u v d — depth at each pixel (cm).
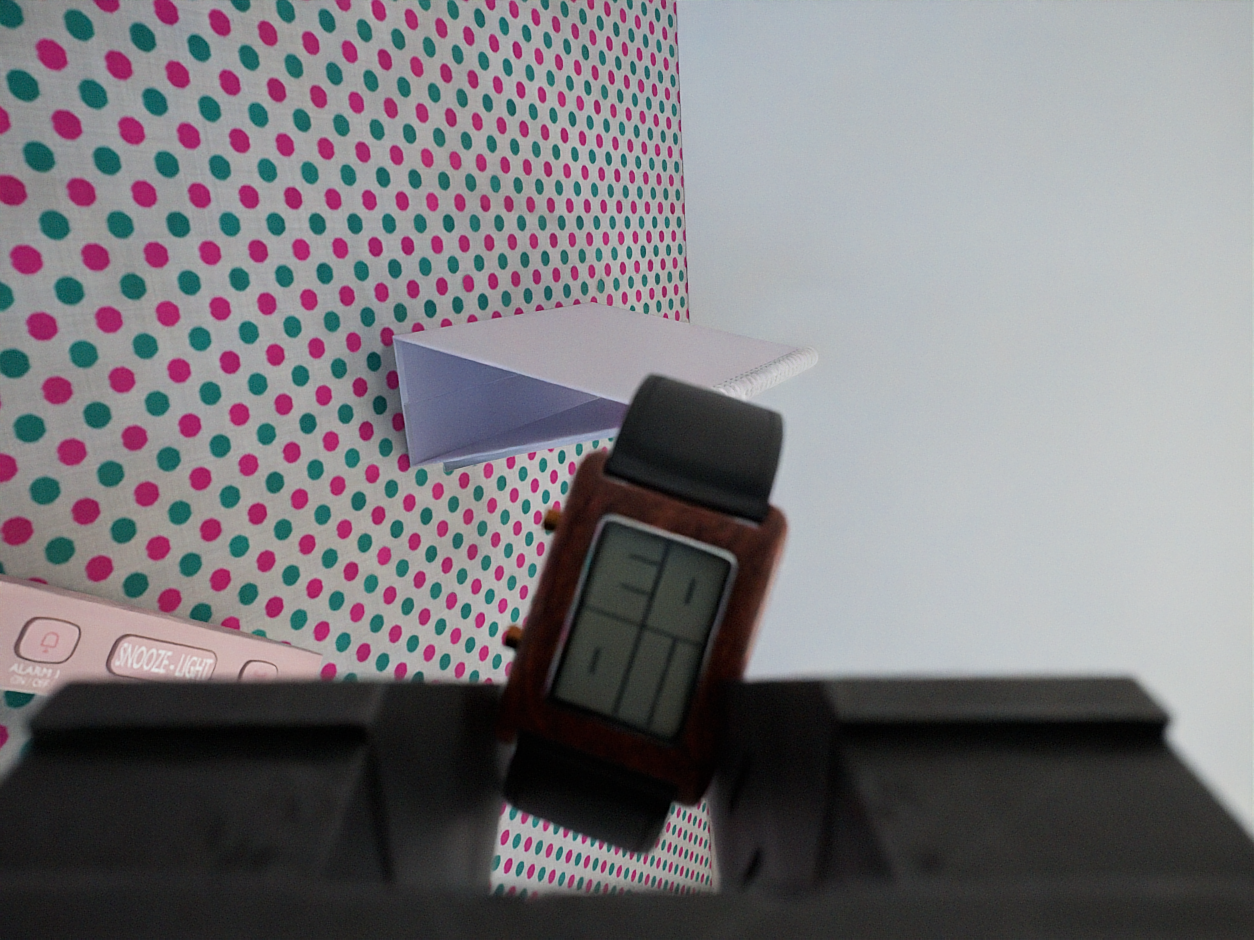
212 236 38.5
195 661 31.7
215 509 39.6
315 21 42.6
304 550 44.3
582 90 64.4
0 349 31.3
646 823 12.4
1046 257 66.5
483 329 53.2
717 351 55.2
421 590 52.5
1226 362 62.1
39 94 31.9
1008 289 68.5
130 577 36.2
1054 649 73.7
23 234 31.7
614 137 69.0
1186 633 68.0
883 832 5.2
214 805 5.4
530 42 58.3
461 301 53.9
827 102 72.2
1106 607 70.6
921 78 67.9
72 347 33.5
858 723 5.9
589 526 12.2
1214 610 66.6
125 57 34.5
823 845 6.4
